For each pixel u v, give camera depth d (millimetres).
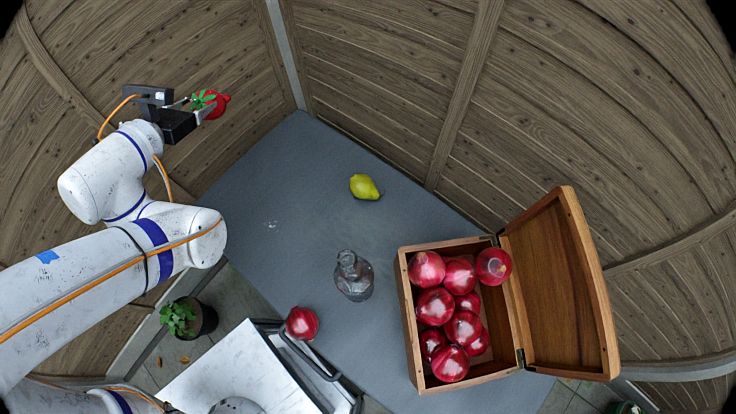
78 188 241
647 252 395
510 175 604
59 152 376
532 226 434
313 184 732
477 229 667
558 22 273
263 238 674
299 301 610
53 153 360
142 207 358
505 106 469
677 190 273
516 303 463
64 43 247
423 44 485
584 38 261
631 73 238
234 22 589
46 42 198
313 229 680
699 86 141
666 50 161
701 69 121
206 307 1040
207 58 603
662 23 139
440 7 389
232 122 833
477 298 527
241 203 717
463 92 499
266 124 979
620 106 288
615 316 616
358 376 540
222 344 619
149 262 260
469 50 412
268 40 709
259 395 568
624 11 179
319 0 542
